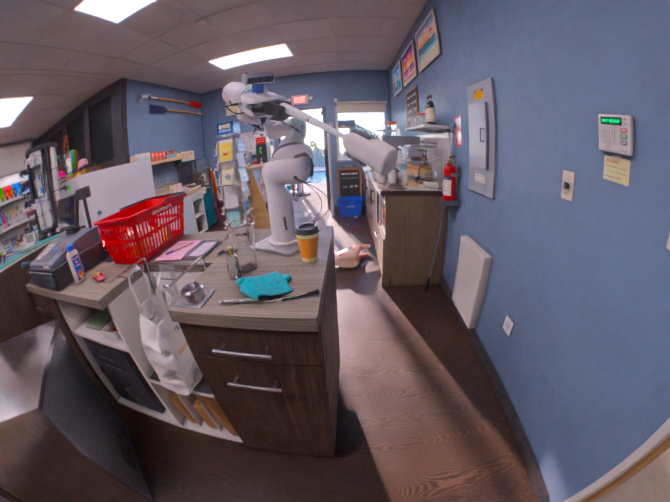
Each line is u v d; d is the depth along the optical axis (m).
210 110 4.630
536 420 0.760
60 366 0.560
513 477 0.663
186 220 3.677
